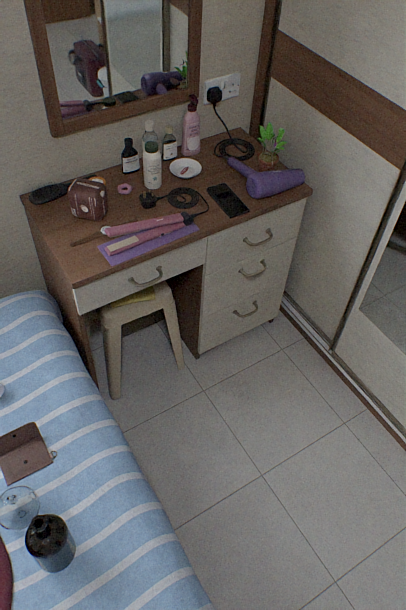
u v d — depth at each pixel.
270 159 1.714
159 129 1.766
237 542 1.696
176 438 1.925
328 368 2.158
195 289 1.859
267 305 2.128
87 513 1.252
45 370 1.495
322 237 1.900
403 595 1.616
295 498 1.799
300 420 1.996
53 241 1.499
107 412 1.459
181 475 1.834
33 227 1.650
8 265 1.811
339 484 1.838
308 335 2.218
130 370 2.109
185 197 1.658
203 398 2.040
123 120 1.664
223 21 1.618
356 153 1.593
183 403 2.021
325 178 1.762
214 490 1.805
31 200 1.593
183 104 1.750
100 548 1.204
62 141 1.597
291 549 1.690
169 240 1.520
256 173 1.623
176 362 2.145
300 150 1.820
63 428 1.393
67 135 1.592
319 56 1.571
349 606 1.590
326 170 1.742
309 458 1.896
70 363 1.526
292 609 1.578
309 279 2.077
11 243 1.754
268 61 1.780
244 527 1.728
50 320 1.630
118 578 1.164
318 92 1.633
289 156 1.887
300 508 1.777
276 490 1.814
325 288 2.005
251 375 2.119
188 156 1.807
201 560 1.656
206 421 1.975
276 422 1.986
